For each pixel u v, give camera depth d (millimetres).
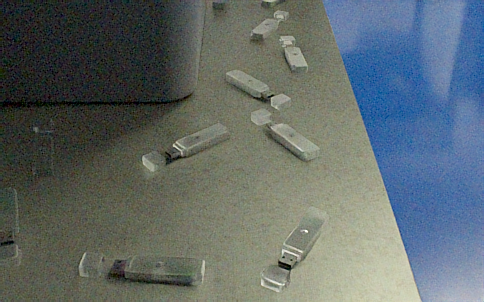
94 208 444
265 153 505
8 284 381
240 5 786
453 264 708
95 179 474
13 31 524
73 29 523
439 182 841
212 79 614
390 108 1010
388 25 1307
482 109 1011
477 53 1196
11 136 524
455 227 763
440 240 743
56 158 497
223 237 420
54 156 499
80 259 401
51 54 538
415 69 1132
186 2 518
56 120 547
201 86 601
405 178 849
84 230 424
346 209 446
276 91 594
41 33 525
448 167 871
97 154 502
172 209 444
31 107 566
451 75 1114
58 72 549
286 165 491
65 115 554
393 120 978
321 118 553
